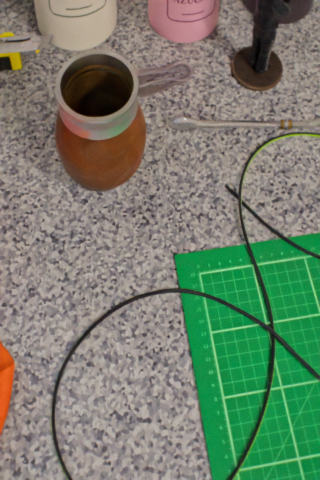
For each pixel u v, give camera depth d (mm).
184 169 608
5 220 577
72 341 520
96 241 567
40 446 478
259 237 572
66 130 534
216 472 469
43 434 483
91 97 593
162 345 520
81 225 575
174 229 575
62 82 533
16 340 520
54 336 522
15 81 661
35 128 630
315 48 693
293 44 695
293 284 547
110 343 520
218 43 694
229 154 618
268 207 588
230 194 595
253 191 597
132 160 553
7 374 489
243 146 624
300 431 485
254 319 524
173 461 474
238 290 543
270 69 669
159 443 481
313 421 489
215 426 485
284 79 669
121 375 506
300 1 690
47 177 601
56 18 654
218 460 473
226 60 681
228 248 563
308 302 539
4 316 530
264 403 492
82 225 575
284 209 588
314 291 544
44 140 623
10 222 576
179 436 484
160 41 694
